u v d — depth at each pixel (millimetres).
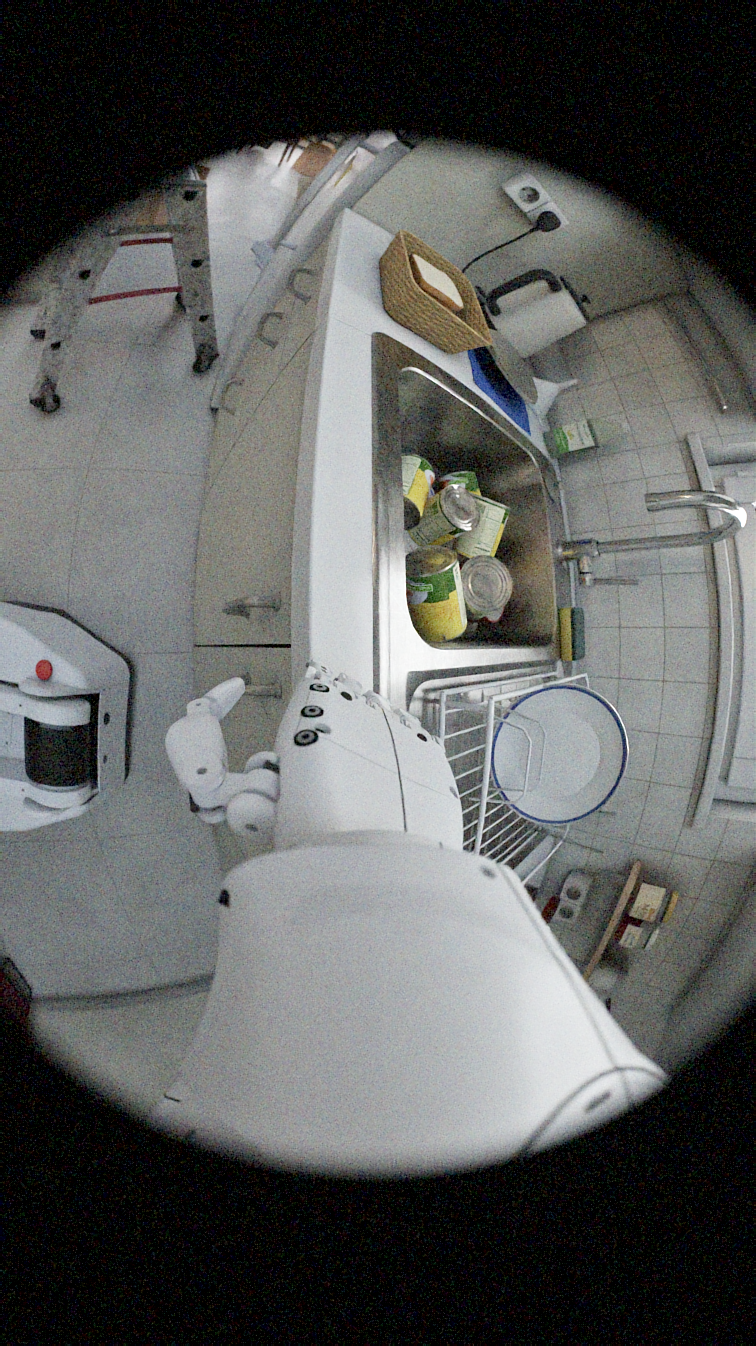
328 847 53
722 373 230
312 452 255
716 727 363
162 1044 479
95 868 713
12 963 349
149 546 871
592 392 493
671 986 286
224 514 590
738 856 280
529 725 378
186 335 790
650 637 490
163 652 923
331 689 142
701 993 190
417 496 438
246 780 97
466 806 397
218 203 567
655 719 479
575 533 605
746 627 349
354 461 274
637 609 510
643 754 495
